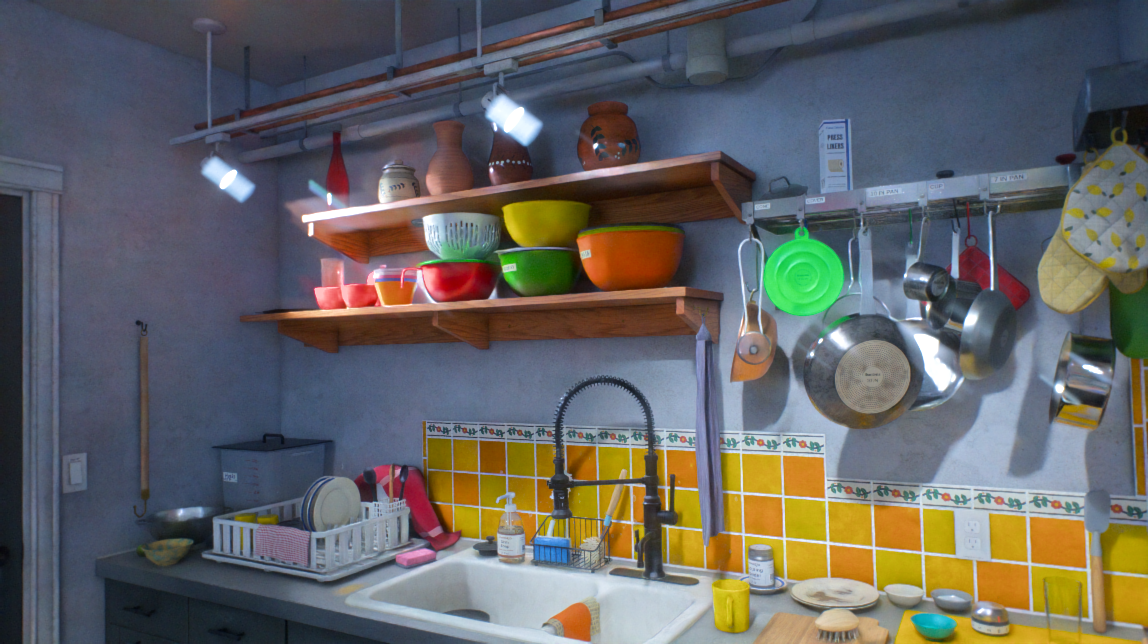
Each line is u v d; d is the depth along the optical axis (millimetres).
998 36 1765
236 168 2846
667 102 2179
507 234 2425
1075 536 1668
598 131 2024
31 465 2212
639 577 1988
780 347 2007
